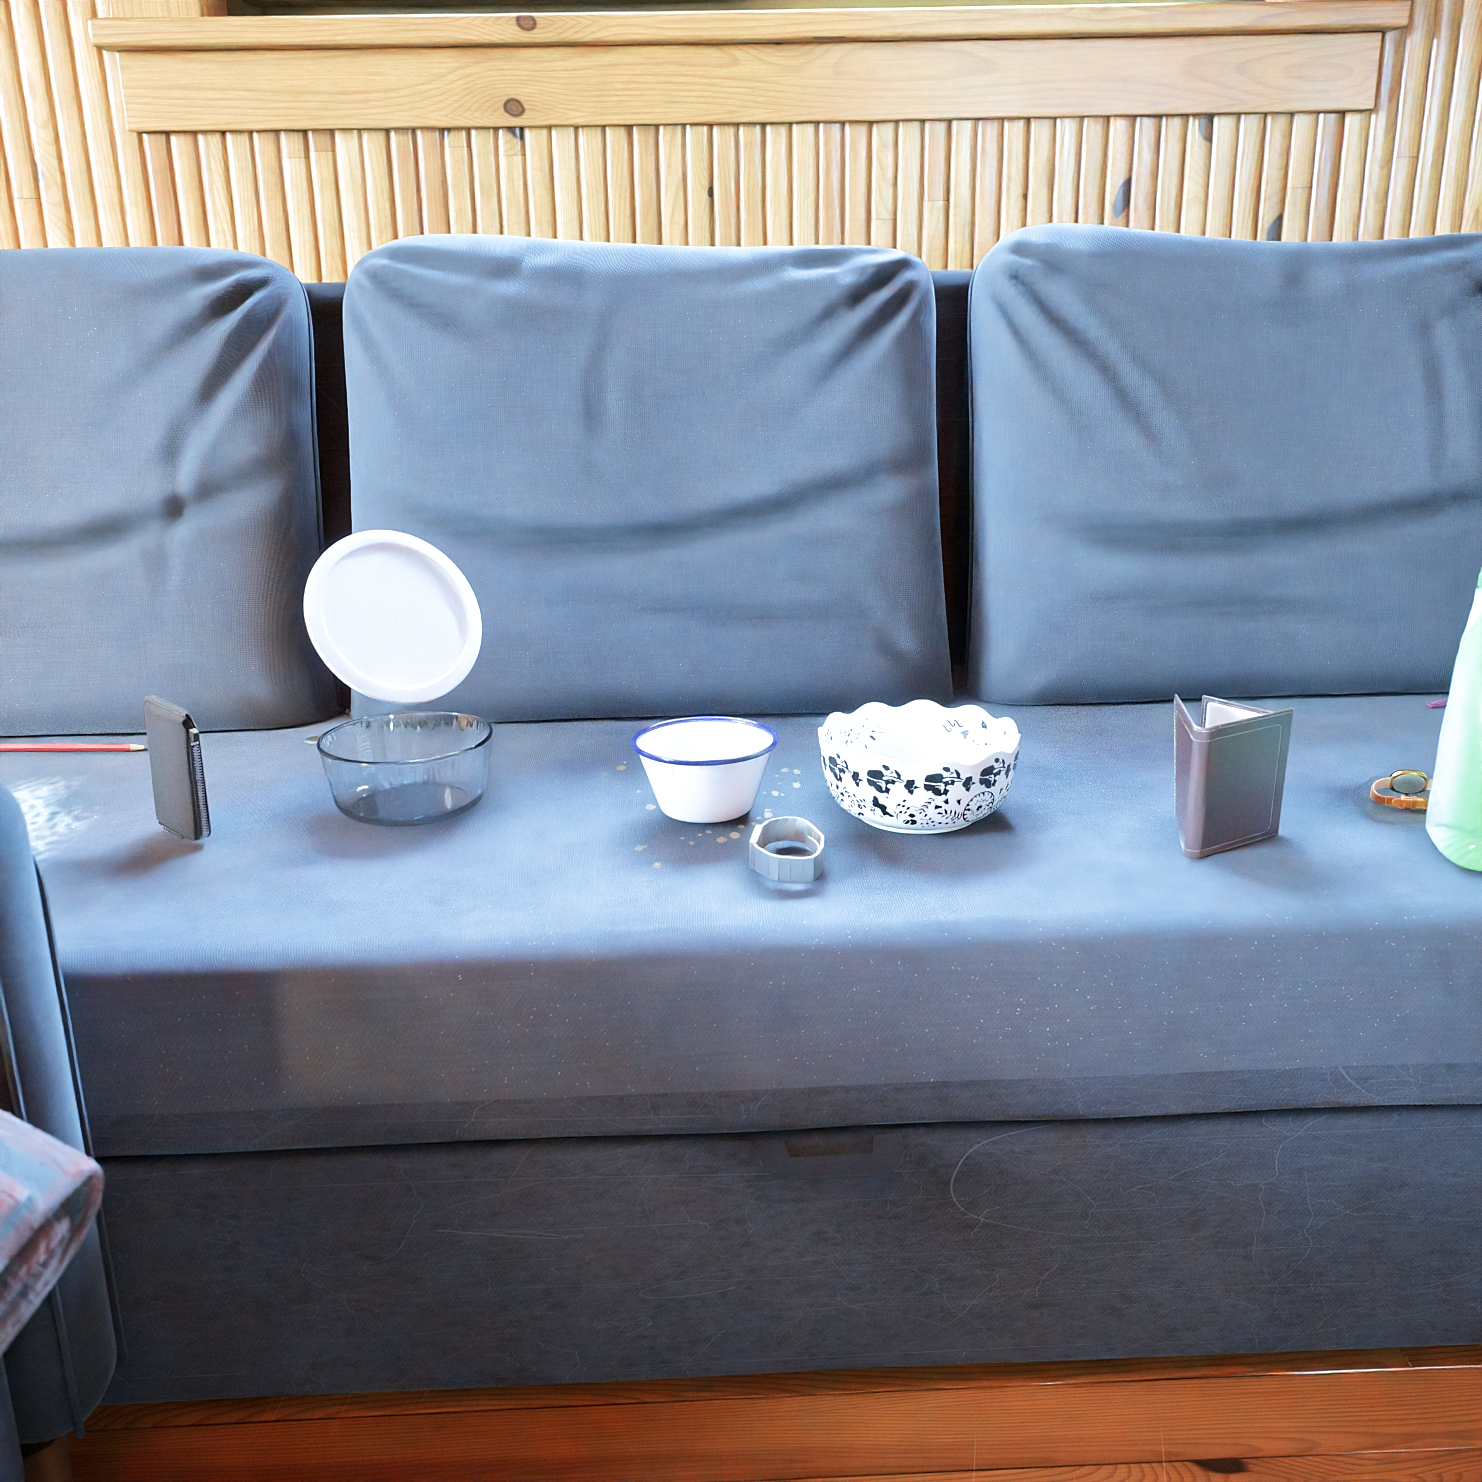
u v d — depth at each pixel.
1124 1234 1.141
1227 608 1.516
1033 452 1.521
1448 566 1.517
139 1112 1.056
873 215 1.810
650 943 1.052
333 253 1.796
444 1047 1.050
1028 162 1.803
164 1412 1.197
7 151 1.748
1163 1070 1.081
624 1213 1.115
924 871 1.153
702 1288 1.138
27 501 1.487
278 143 1.759
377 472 1.500
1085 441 1.510
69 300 1.489
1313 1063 1.086
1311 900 1.089
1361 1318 1.172
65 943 1.057
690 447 1.514
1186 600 1.512
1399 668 1.540
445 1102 1.064
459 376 1.485
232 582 1.488
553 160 1.778
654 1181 1.107
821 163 1.789
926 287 1.544
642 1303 1.140
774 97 1.746
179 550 1.477
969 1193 1.122
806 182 1.794
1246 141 1.801
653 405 1.512
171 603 1.474
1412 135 1.807
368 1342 1.141
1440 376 1.539
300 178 1.768
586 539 1.500
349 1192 1.099
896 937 1.056
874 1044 1.066
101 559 1.468
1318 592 1.508
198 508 1.497
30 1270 0.733
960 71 1.746
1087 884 1.122
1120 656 1.520
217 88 1.718
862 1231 1.129
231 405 1.492
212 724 1.513
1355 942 1.061
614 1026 1.051
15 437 1.498
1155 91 1.762
